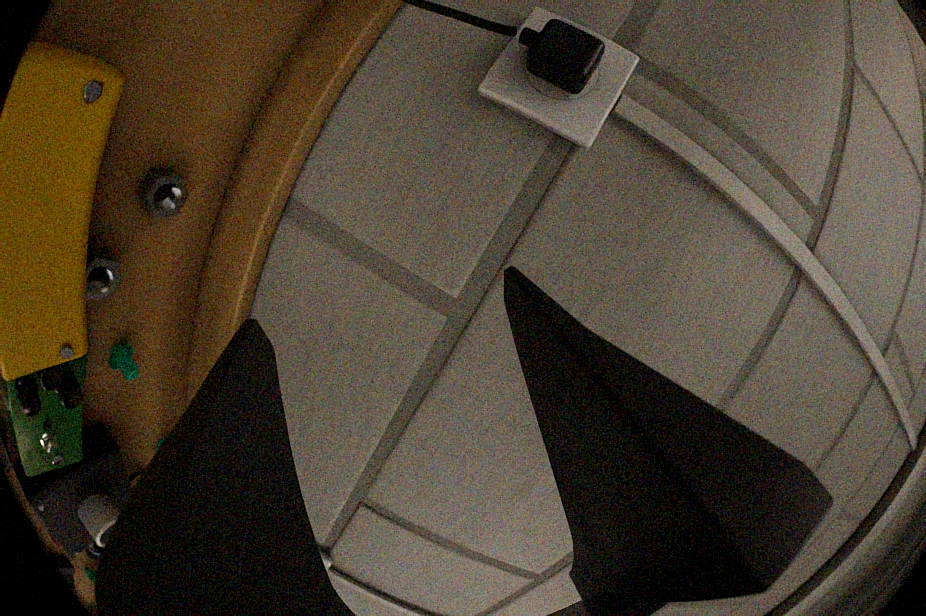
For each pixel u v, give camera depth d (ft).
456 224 0.616
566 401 0.178
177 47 0.285
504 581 0.746
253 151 0.572
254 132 0.566
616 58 0.494
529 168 0.586
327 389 0.701
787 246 0.505
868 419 0.529
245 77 0.469
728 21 0.469
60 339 0.165
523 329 0.225
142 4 0.164
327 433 0.723
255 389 0.172
